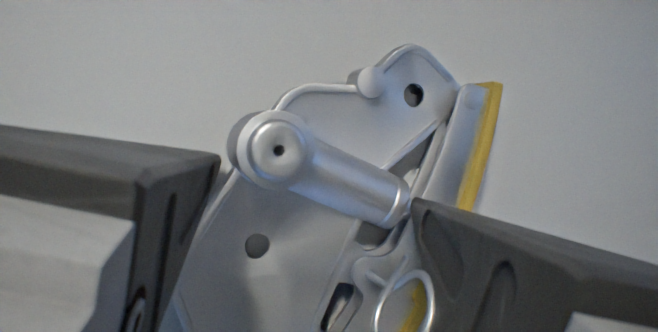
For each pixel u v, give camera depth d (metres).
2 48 0.098
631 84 0.133
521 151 0.126
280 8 0.111
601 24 0.131
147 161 0.053
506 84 0.125
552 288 0.051
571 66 0.129
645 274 0.051
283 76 0.112
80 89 0.102
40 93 0.100
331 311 0.116
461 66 0.122
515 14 0.125
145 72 0.105
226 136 0.109
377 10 0.116
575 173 0.130
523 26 0.125
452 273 0.079
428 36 0.119
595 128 0.131
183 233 0.077
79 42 0.102
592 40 0.130
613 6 0.131
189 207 0.078
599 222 0.133
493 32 0.123
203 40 0.107
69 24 0.101
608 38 0.131
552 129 0.128
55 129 0.101
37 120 0.100
